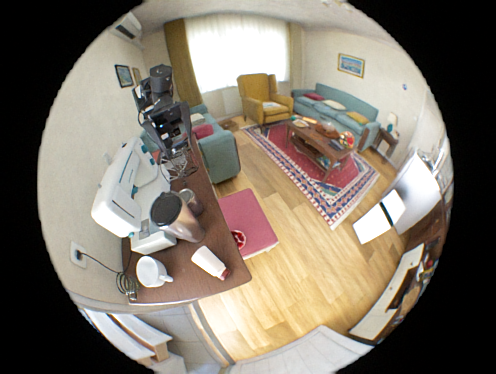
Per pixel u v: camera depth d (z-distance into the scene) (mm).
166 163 666
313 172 1511
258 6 562
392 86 648
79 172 213
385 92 900
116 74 412
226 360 292
